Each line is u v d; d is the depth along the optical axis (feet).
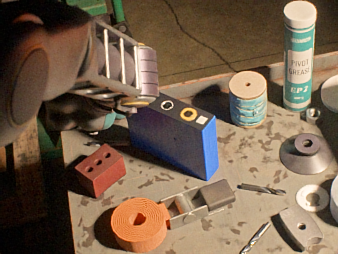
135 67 3.187
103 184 4.516
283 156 4.579
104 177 4.486
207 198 4.330
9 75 1.847
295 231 4.164
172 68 8.771
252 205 4.387
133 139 4.716
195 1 9.536
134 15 9.479
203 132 4.209
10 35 1.847
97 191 4.503
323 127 4.720
